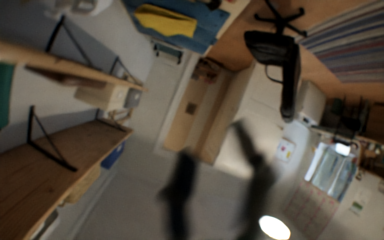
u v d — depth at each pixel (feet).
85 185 1.814
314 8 2.833
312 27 3.673
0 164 0.679
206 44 3.012
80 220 3.630
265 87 7.965
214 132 12.795
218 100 13.686
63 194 1.041
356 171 5.365
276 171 0.286
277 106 7.953
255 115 8.164
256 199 0.243
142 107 7.819
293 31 4.523
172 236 0.303
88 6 1.436
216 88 13.489
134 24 3.033
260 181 0.264
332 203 6.040
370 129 4.315
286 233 4.317
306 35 4.050
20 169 0.869
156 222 5.520
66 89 1.908
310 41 4.433
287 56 3.218
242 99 8.154
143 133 8.044
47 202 0.832
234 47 8.510
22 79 0.940
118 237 3.965
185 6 1.837
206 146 13.208
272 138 8.119
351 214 4.541
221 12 1.712
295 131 9.194
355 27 2.244
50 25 1.003
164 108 7.967
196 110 13.602
